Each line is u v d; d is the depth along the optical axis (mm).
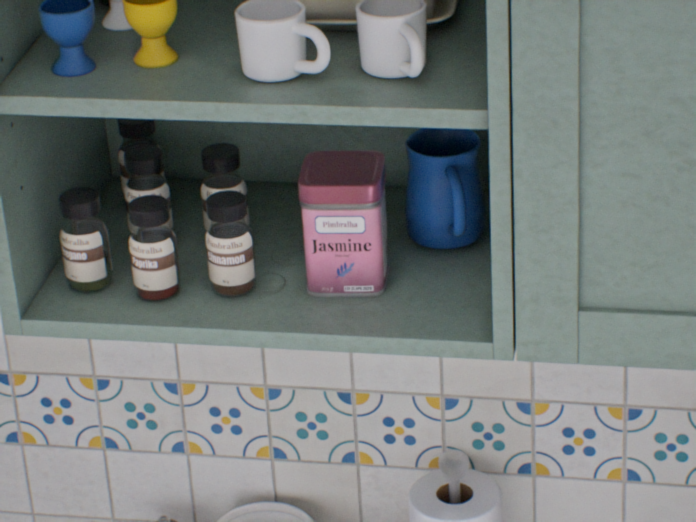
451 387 2203
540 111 1667
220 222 1847
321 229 1843
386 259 1896
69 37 1780
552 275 1742
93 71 1808
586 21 1630
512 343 1786
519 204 1714
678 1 1607
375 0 1774
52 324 1867
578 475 2230
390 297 1871
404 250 1949
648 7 1614
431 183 1911
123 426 2312
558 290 1748
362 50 1759
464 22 1863
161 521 2277
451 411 2219
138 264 1866
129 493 2358
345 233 1842
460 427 2227
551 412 2195
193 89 1762
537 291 1753
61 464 2355
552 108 1664
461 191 1874
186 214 2040
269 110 1729
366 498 2299
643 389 2159
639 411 2173
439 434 2237
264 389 2251
